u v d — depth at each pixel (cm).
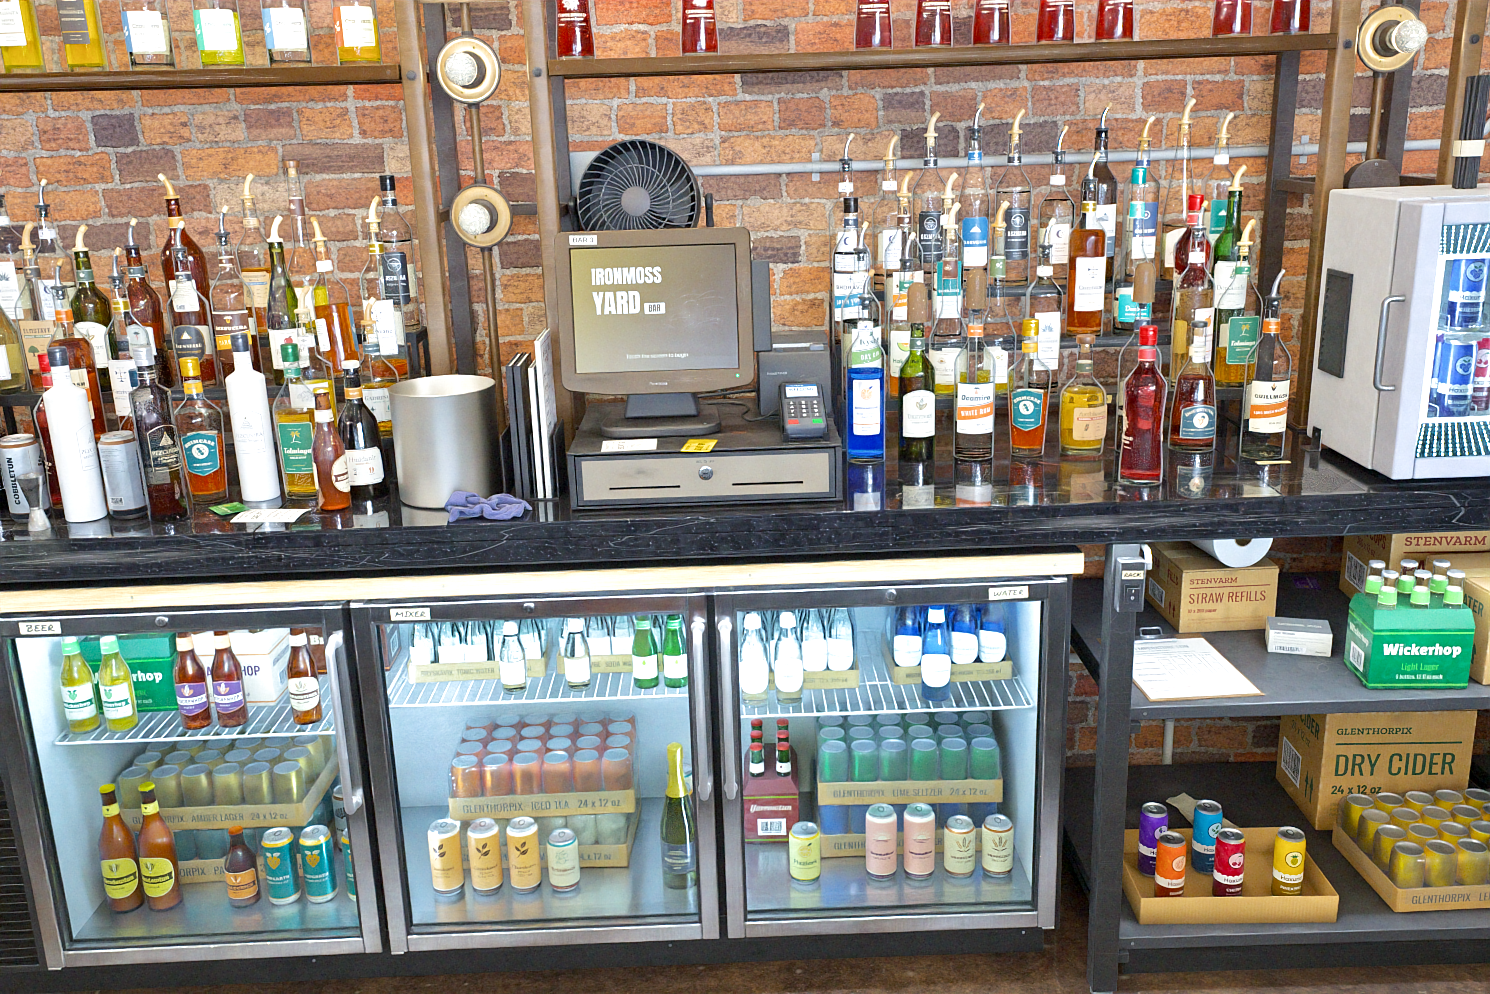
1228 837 276.0
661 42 291.0
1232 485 246.6
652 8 289.1
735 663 254.9
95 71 258.8
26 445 243.3
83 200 298.1
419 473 246.0
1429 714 298.4
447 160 290.8
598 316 247.4
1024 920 271.7
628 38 290.7
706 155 297.9
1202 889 284.8
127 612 250.1
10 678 252.8
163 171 296.7
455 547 238.7
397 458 249.4
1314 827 307.6
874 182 300.3
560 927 270.4
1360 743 300.7
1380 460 244.2
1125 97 296.2
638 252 246.1
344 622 251.7
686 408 256.2
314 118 294.1
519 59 291.5
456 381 260.0
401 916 268.5
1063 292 292.5
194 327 273.8
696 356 248.6
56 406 239.7
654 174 291.9
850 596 251.2
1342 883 286.5
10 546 237.0
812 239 303.6
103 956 269.6
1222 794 323.8
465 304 299.6
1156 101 296.6
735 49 291.7
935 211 289.3
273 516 244.9
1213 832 286.5
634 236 245.4
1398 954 279.1
